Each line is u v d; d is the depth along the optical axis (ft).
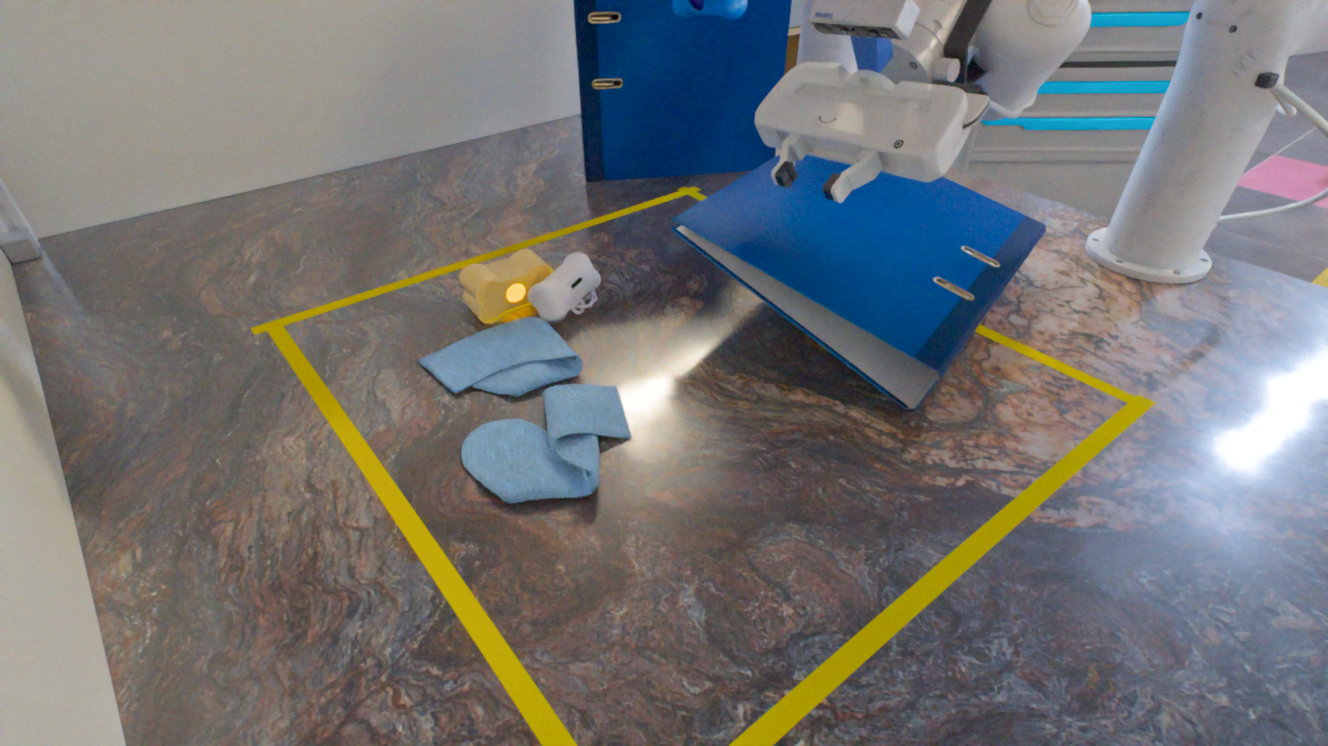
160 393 2.137
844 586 1.602
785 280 2.128
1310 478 1.880
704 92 3.260
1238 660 1.474
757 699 1.396
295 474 1.874
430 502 1.796
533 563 1.648
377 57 3.374
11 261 2.736
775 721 1.361
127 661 1.463
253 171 3.270
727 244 2.208
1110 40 6.024
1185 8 5.860
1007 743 1.335
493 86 3.800
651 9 3.013
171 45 2.882
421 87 3.566
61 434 1.996
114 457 1.924
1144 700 1.404
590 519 1.753
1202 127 2.401
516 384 2.129
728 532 1.722
